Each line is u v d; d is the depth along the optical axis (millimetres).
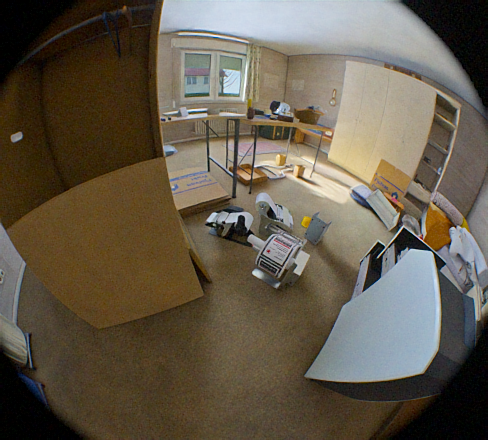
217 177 1813
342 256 1010
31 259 168
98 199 270
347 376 209
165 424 192
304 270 931
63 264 255
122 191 297
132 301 458
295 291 822
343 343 383
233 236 1136
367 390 142
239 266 949
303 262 812
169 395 342
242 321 690
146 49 343
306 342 586
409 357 80
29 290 388
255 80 2689
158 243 415
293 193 1634
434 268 159
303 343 584
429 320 94
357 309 481
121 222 327
